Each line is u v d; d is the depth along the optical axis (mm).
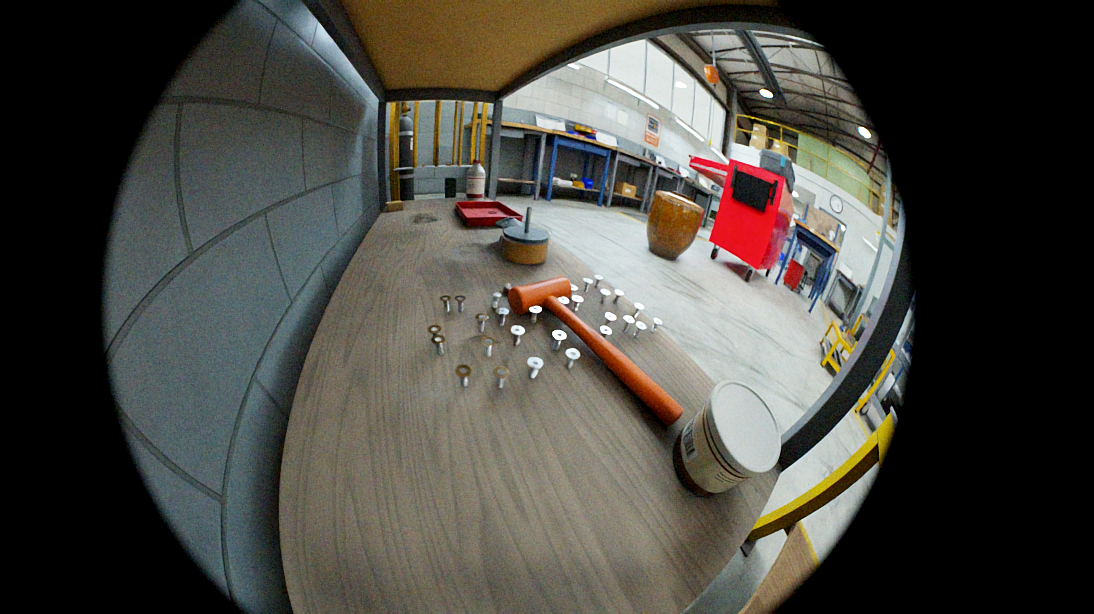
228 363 154
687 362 302
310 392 207
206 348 115
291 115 246
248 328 213
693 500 131
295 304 377
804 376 470
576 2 185
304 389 207
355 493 133
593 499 154
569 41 364
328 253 579
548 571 99
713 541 82
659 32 173
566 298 384
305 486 119
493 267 513
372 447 176
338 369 244
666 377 278
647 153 3048
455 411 227
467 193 1087
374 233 678
